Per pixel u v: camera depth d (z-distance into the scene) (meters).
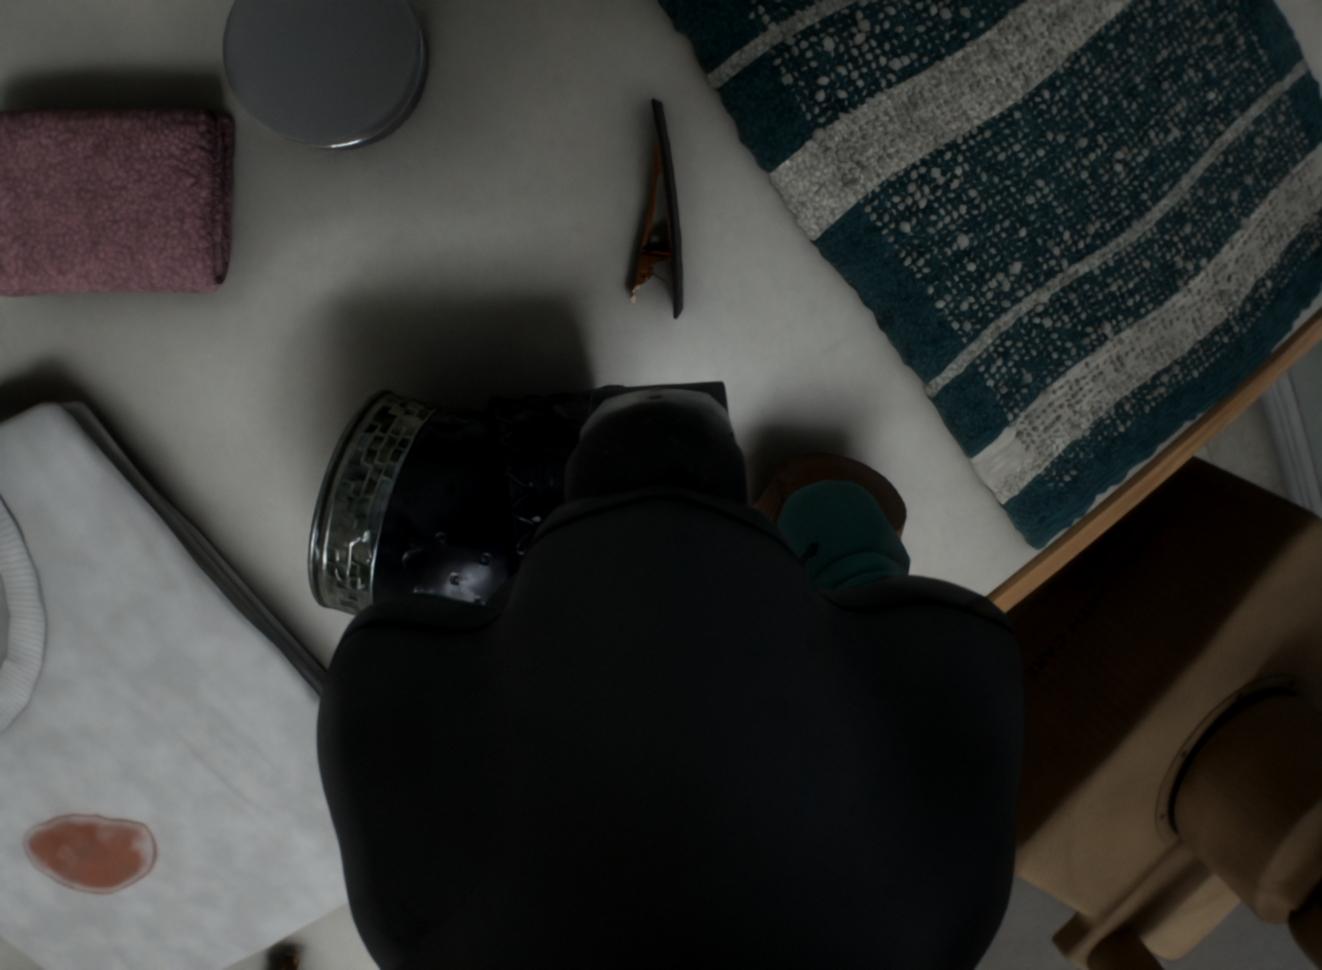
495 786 0.093
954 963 0.097
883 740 0.099
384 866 0.103
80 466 0.299
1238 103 0.357
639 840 0.082
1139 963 0.616
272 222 0.309
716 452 0.106
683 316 0.353
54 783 0.340
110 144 0.260
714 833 0.082
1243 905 1.007
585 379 0.354
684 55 0.316
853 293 0.362
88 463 0.300
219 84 0.287
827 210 0.343
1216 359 0.403
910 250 0.356
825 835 0.087
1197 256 0.381
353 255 0.320
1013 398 0.390
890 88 0.330
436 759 0.103
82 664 0.324
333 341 0.330
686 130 0.326
